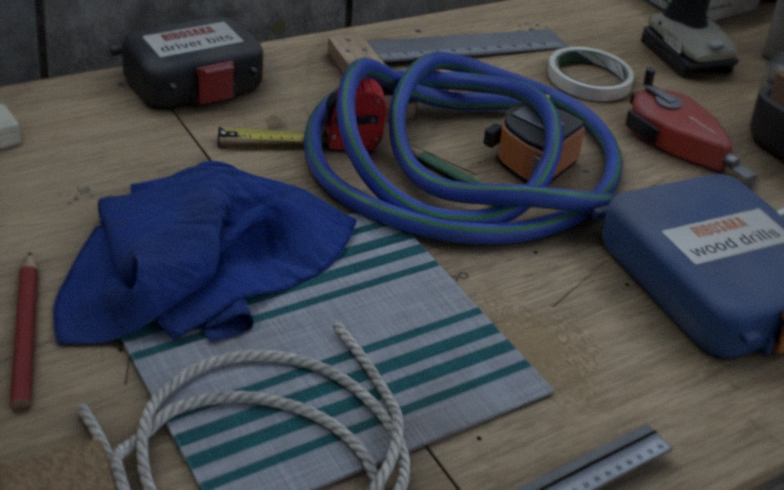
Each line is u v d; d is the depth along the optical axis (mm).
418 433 740
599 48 1277
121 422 723
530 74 1203
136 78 1053
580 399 791
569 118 1041
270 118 1062
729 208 940
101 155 976
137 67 1044
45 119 1014
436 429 745
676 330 869
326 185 955
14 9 1314
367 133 1022
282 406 740
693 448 765
